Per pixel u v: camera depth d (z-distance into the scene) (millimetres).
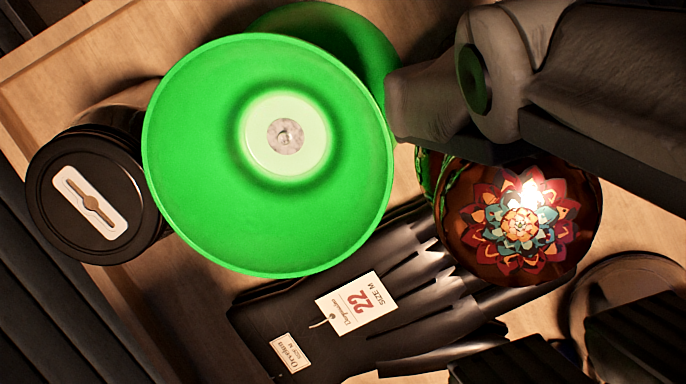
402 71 121
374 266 456
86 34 454
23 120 483
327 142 371
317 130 370
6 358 862
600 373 143
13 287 926
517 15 76
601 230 457
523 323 489
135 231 372
